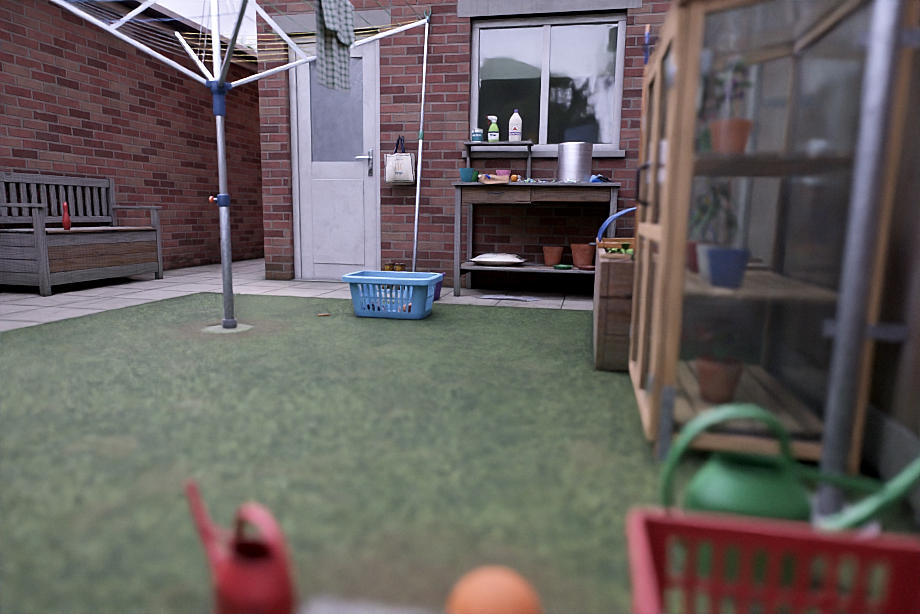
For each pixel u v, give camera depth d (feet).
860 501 4.404
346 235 17.340
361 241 17.271
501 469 4.859
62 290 14.848
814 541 2.706
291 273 17.646
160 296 14.094
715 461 3.428
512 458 5.081
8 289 14.623
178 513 4.077
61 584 3.289
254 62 23.493
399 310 11.779
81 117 16.458
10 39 14.365
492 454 5.159
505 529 3.937
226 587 2.742
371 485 4.539
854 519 3.350
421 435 5.572
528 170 15.527
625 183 15.251
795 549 2.728
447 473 4.769
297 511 4.123
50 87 15.480
